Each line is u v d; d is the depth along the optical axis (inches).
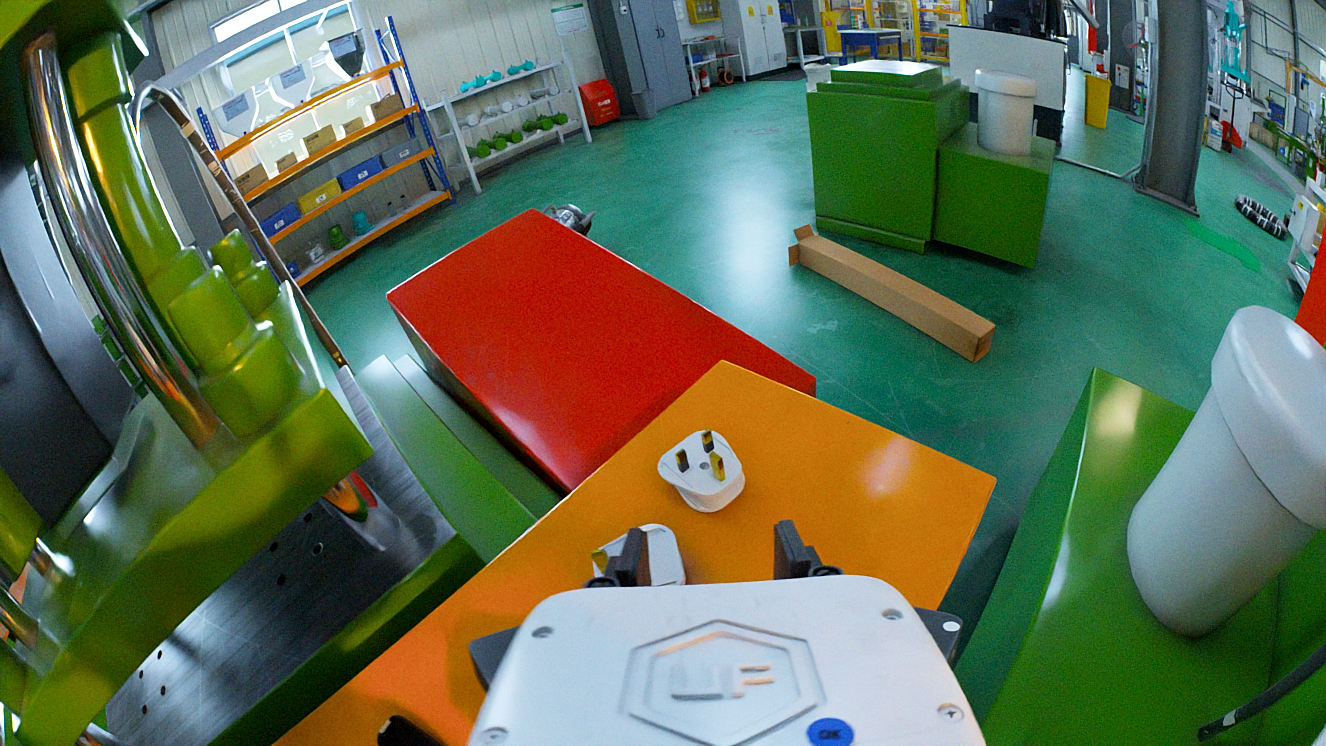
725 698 3.03
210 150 18.72
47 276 5.98
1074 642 14.74
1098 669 13.18
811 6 290.29
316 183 145.92
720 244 93.59
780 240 90.50
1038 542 23.81
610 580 6.11
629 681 3.31
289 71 106.30
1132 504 18.31
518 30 178.08
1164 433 20.41
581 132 223.32
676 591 4.66
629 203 122.30
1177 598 11.98
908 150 68.96
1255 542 7.66
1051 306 60.65
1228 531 9.22
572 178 154.62
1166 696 10.09
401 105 142.04
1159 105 70.32
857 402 55.66
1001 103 56.69
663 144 167.33
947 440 48.29
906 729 2.39
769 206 104.27
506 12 169.78
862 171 77.85
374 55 139.89
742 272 83.64
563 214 97.00
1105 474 20.39
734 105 209.34
